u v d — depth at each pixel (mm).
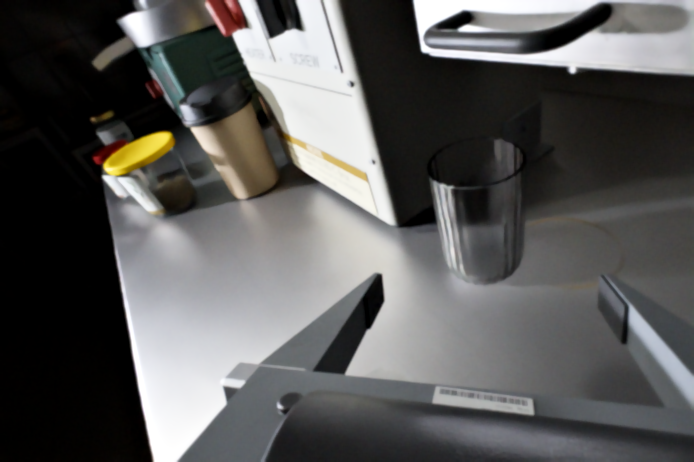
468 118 352
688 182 325
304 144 436
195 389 305
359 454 50
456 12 197
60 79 2222
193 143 777
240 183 507
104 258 1686
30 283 2200
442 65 310
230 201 536
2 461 1293
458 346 269
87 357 1574
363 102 288
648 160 359
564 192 359
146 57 781
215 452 76
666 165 348
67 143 2301
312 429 55
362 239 390
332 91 310
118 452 1195
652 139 381
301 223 444
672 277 263
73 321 1795
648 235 295
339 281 353
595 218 323
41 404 1444
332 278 359
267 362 133
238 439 79
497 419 54
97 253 1741
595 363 234
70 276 1608
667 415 72
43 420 1381
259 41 375
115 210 628
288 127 454
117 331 1648
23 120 1746
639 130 398
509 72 357
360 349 291
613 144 393
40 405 1442
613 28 149
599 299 174
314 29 277
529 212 352
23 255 1944
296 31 301
